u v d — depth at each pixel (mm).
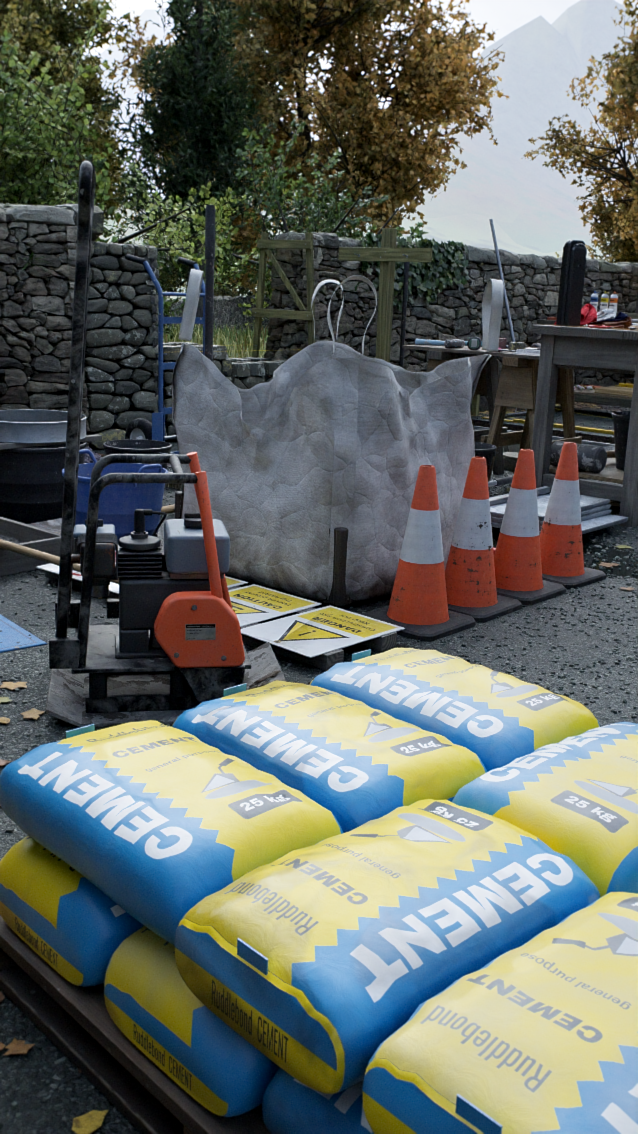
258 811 1390
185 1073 1258
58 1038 1468
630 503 4995
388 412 3439
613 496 5056
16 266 6069
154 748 1569
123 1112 1359
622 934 1158
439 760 1589
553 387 5197
